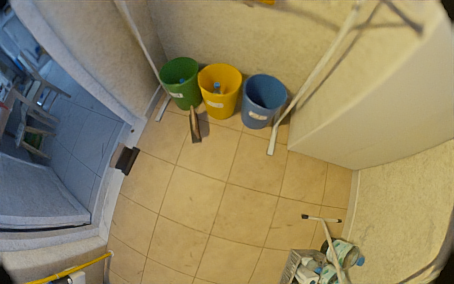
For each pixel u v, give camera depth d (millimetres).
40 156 766
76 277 254
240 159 862
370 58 230
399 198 348
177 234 711
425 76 91
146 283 569
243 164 852
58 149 858
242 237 711
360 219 579
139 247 664
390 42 144
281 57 660
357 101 296
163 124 935
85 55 345
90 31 312
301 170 836
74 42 270
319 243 669
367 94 256
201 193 796
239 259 663
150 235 699
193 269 635
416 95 144
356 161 628
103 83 535
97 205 724
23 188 283
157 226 721
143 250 659
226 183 816
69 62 333
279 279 593
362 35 248
